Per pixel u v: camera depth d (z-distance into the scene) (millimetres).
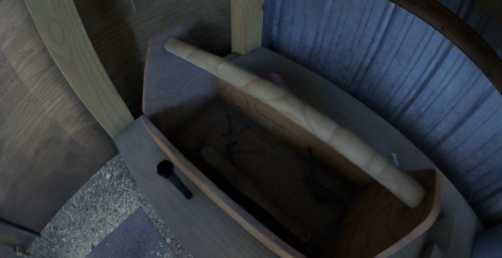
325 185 364
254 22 568
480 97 262
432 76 392
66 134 414
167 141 296
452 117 392
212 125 440
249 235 320
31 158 313
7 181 231
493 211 277
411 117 549
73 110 401
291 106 181
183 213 336
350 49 593
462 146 390
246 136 425
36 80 245
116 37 391
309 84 560
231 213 279
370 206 241
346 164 324
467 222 282
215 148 405
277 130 411
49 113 327
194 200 352
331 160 349
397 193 141
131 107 596
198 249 300
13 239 256
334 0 493
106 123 387
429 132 508
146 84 285
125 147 412
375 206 224
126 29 399
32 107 266
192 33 597
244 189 320
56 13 141
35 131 302
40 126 313
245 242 312
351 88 721
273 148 410
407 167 403
